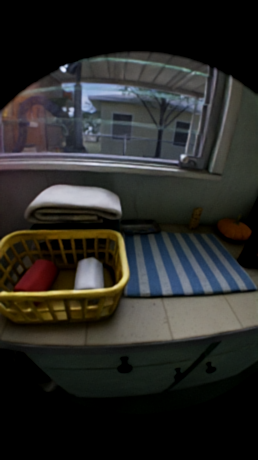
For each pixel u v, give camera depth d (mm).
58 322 275
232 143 525
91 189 460
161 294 349
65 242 416
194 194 617
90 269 320
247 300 355
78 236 362
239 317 316
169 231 602
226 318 313
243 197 647
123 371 326
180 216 664
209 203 646
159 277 384
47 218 357
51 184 536
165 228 619
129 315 306
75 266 393
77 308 250
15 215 577
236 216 696
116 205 418
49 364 353
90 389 538
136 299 339
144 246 488
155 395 781
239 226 565
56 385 755
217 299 354
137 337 271
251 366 907
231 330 290
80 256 438
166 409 709
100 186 561
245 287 380
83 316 264
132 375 453
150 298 344
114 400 741
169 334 280
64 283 351
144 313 313
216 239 564
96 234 368
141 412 691
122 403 731
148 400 755
